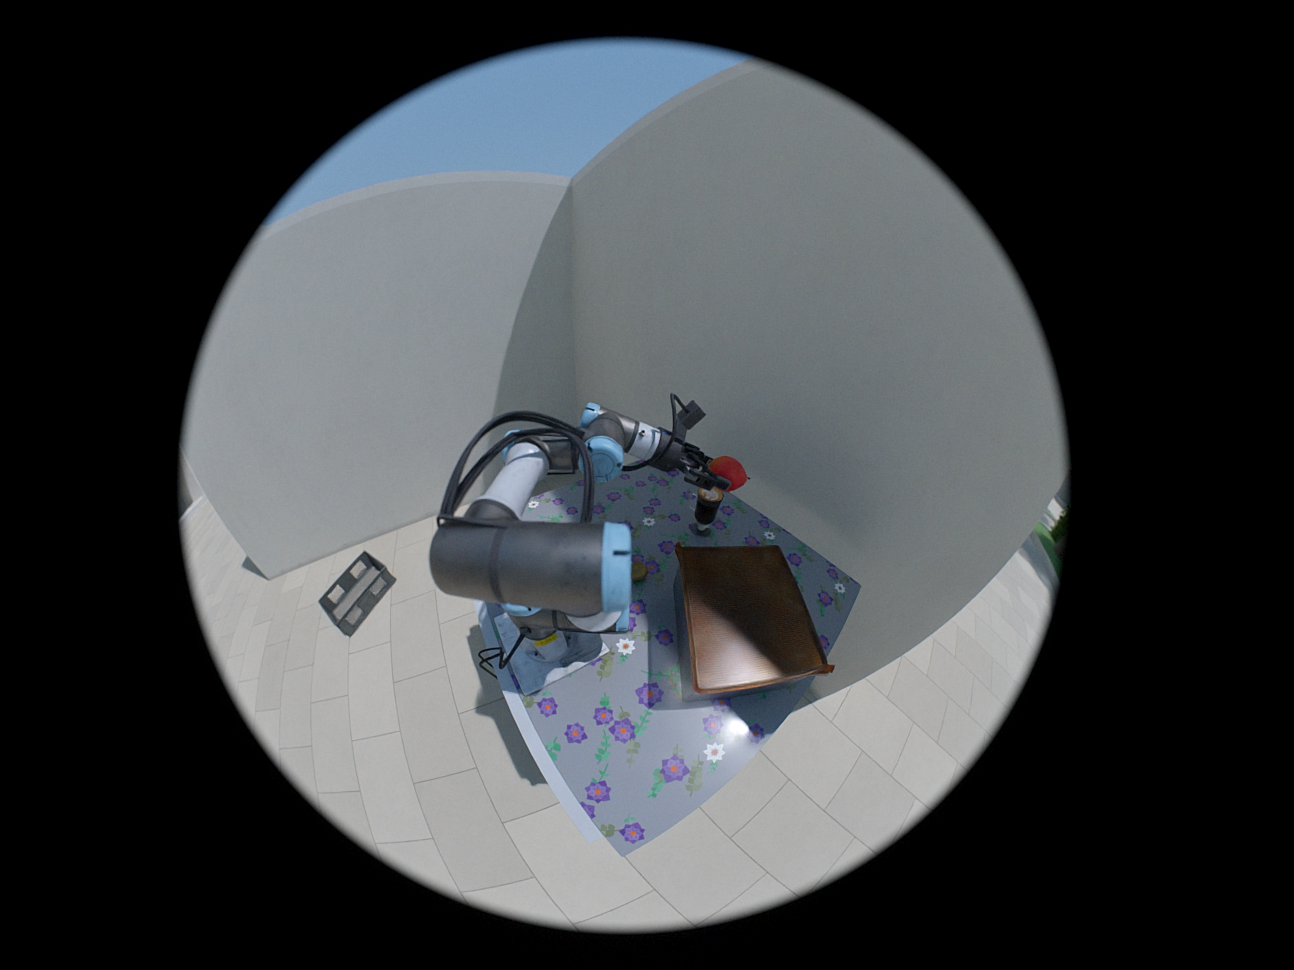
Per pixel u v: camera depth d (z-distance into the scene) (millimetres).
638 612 567
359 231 648
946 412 348
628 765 294
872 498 616
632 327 1375
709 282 858
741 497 1130
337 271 710
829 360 615
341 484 1402
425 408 1639
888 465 547
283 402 828
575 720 362
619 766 292
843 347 559
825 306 548
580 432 341
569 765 288
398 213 744
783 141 288
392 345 1258
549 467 363
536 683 407
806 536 879
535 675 421
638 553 717
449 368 1609
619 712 379
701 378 1107
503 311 1616
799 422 786
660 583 634
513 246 1358
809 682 383
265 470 849
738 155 432
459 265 1237
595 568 175
